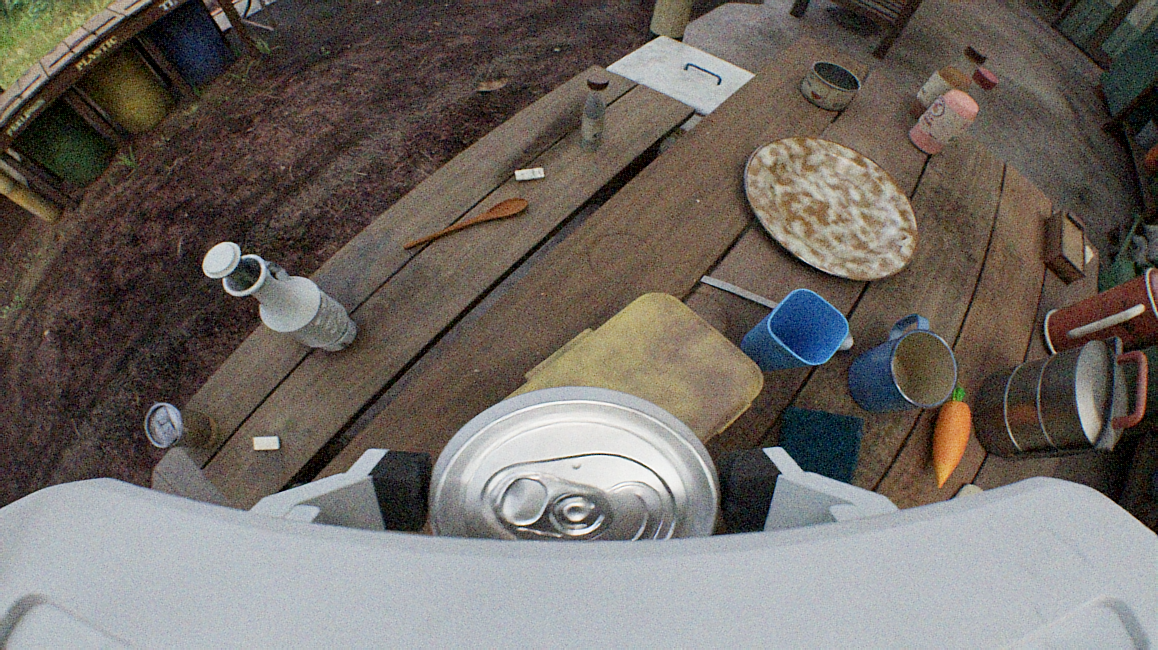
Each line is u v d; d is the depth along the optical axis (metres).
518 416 0.099
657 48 1.204
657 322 0.393
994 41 1.973
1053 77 1.922
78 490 0.059
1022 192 0.551
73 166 1.316
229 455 0.703
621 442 0.100
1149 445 0.797
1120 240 1.282
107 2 2.322
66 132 1.177
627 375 0.379
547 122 0.930
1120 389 0.266
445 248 0.830
